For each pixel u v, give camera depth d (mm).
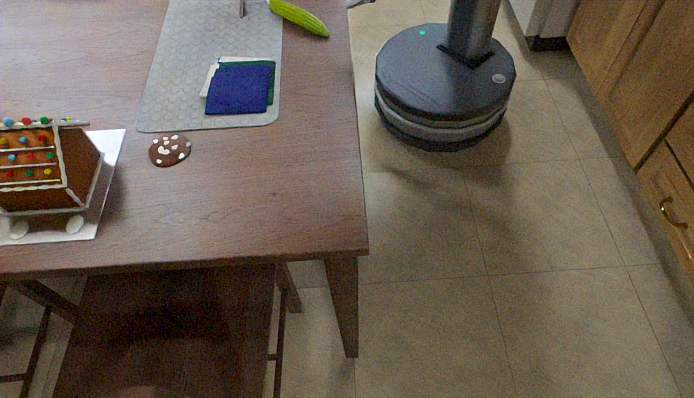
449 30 1713
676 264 1540
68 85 1002
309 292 1515
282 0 1159
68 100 975
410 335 1427
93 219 800
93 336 986
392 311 1471
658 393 1316
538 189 1725
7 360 1412
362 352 1401
